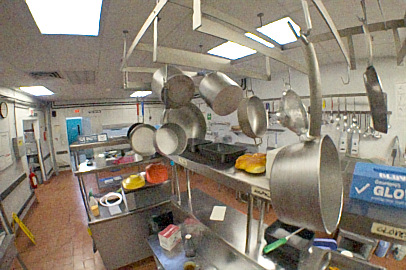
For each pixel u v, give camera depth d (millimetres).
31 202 2405
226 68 915
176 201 1256
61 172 4734
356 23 1004
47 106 4303
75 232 2080
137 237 1629
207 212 1092
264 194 453
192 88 1163
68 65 1774
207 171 674
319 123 244
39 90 2716
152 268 1648
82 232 2123
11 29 675
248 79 3764
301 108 847
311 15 1050
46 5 640
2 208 1343
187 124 1635
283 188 231
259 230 741
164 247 1087
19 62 1219
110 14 965
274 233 752
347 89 2128
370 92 420
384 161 1713
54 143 4591
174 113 1545
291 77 2916
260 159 594
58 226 2114
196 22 390
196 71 3010
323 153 299
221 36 461
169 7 1013
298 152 240
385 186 250
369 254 1106
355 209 268
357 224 247
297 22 1198
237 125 4071
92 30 1122
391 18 759
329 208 262
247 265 668
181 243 1149
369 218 228
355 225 250
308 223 200
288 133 3097
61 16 807
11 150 1986
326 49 1721
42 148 3763
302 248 607
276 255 644
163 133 767
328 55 1920
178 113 1580
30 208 2269
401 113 1485
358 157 2028
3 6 448
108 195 1825
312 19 1106
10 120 2031
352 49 691
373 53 1551
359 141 2033
